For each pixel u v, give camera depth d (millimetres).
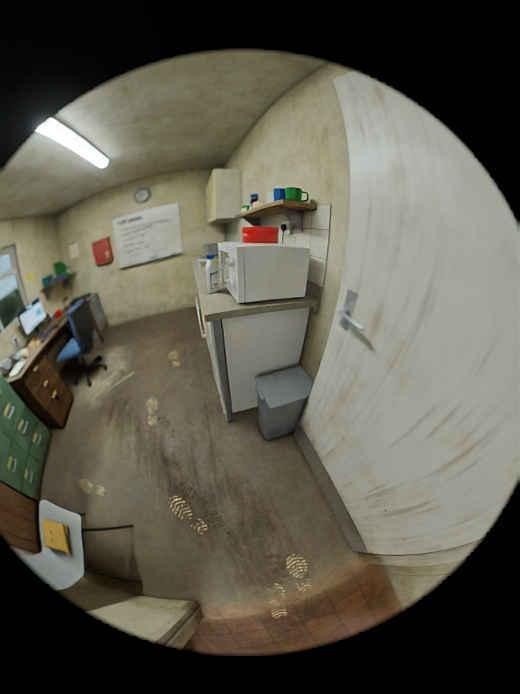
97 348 2147
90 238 1713
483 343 110
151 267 2431
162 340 2230
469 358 150
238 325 881
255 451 1101
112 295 2436
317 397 813
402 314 326
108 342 2264
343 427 633
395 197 203
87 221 1513
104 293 2354
